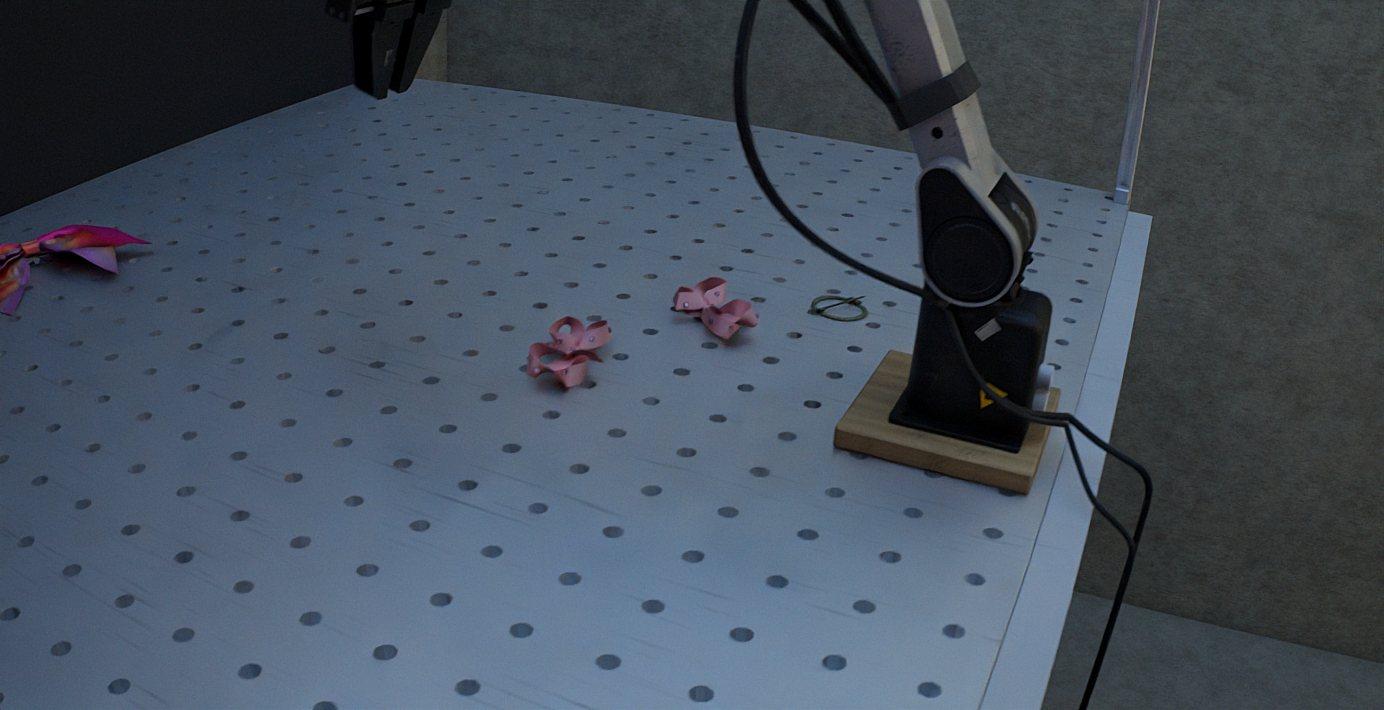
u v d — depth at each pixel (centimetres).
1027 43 164.1
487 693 52.3
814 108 182.7
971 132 67.5
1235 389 170.4
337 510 65.1
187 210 111.1
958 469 71.5
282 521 63.6
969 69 68.9
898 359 83.3
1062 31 161.0
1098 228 118.5
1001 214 67.2
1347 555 171.5
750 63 184.1
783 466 72.4
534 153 131.6
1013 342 70.6
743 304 90.5
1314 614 178.0
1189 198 162.4
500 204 114.9
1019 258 67.2
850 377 84.0
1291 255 158.4
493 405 77.6
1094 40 159.5
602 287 96.8
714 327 87.2
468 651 54.9
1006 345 70.9
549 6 195.0
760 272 101.5
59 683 48.9
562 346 83.5
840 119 181.6
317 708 50.6
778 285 99.0
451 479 69.0
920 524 67.1
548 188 120.1
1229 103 154.2
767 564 63.0
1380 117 144.4
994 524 67.3
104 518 61.9
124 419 72.5
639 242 106.8
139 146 126.6
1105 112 163.1
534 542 63.7
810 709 52.5
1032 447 72.5
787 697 53.3
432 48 203.1
